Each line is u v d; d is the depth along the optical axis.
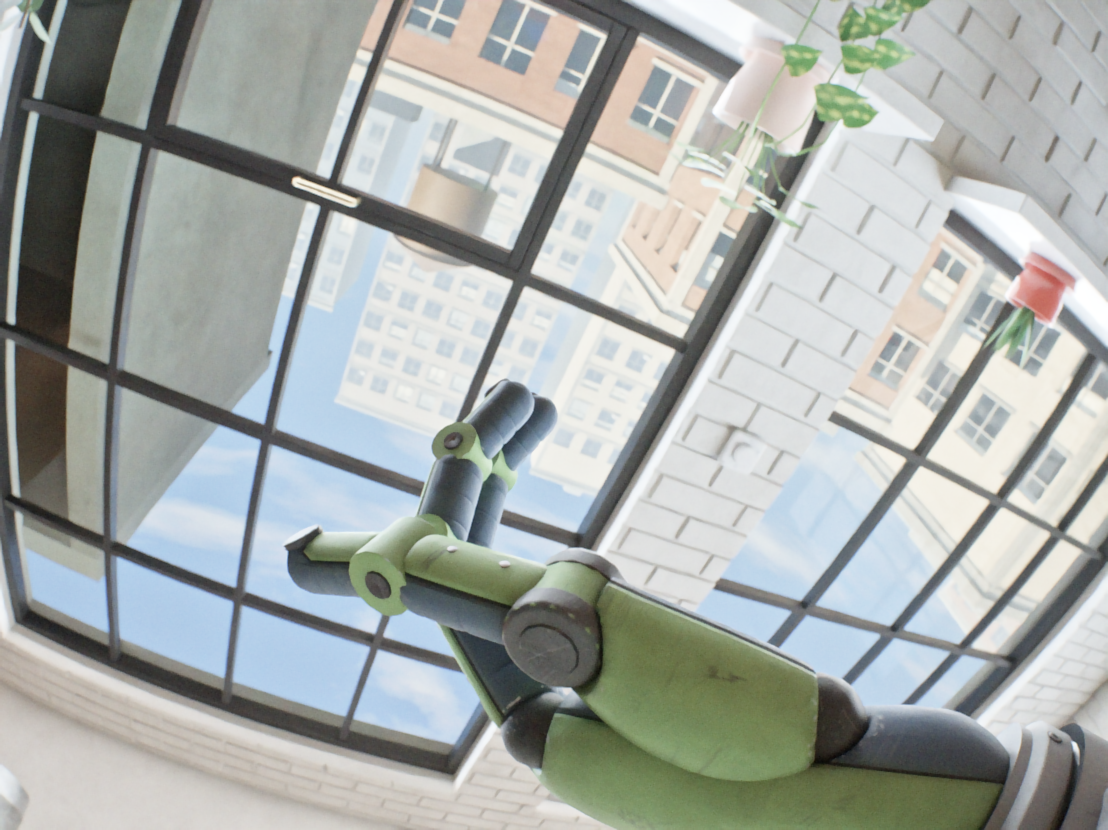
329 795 1.830
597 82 0.994
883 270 1.104
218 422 1.255
